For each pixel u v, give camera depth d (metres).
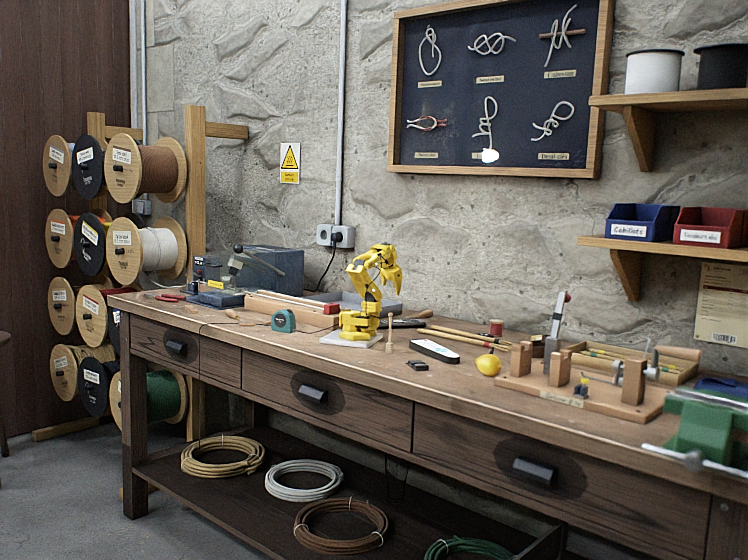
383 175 2.464
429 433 1.569
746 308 1.701
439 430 1.549
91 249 2.909
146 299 2.426
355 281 1.872
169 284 3.490
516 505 2.211
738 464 1.124
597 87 1.858
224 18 2.996
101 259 2.856
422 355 1.799
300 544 2.054
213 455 2.675
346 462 2.659
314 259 2.747
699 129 1.741
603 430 1.296
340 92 2.537
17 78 3.121
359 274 1.829
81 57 3.342
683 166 1.775
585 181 1.957
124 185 2.675
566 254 2.016
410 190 2.387
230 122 3.033
